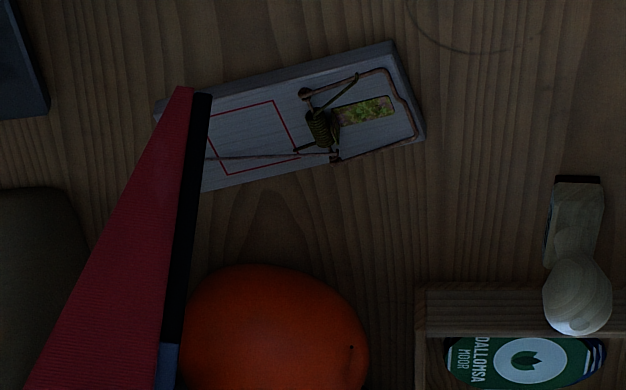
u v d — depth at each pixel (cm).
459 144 65.7
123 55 63.9
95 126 67.0
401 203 68.6
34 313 65.2
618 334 69.2
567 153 65.5
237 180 67.2
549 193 67.3
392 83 62.1
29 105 65.1
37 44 63.9
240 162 66.4
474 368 74.4
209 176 67.2
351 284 72.9
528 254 70.2
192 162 16.5
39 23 63.1
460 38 61.6
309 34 62.2
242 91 63.6
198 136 16.6
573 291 63.2
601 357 73.6
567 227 66.1
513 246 69.9
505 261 70.7
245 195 69.2
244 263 70.8
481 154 66.0
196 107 16.8
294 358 66.8
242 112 64.3
